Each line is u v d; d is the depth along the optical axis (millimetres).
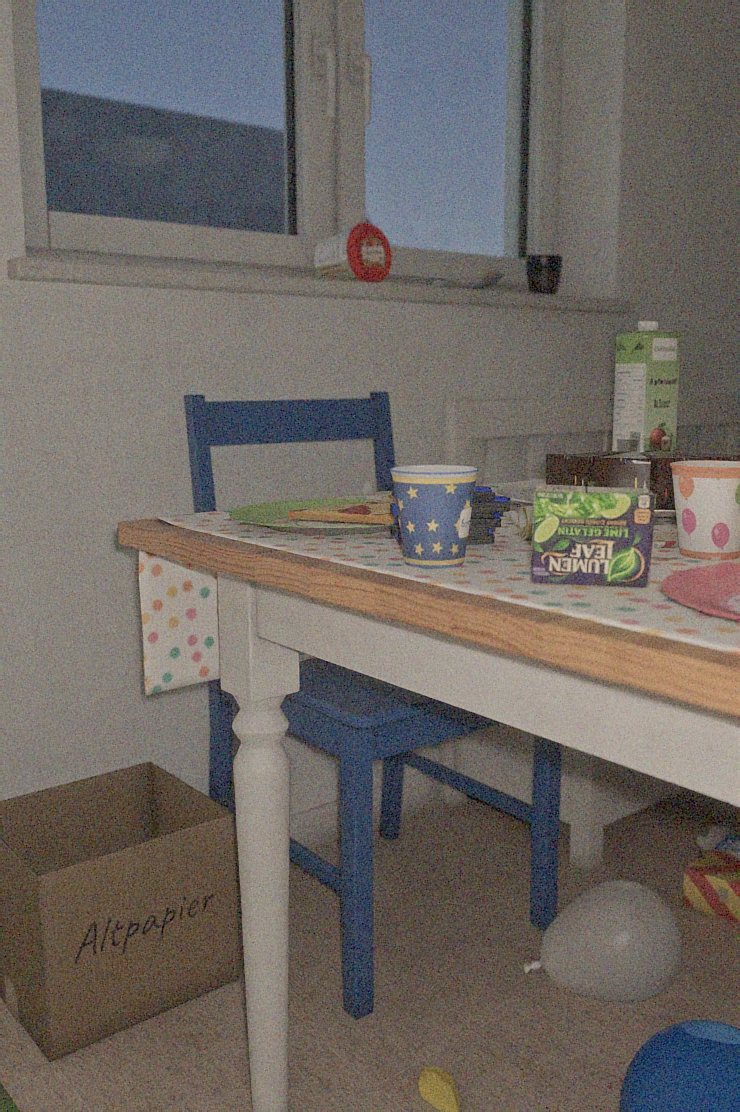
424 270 2184
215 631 1236
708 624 641
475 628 696
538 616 666
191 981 1484
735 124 2577
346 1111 1264
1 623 1541
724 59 2512
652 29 2324
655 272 2447
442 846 1976
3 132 1450
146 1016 1443
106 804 1655
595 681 738
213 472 1742
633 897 1454
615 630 629
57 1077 1328
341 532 1009
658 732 700
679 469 863
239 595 1097
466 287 2057
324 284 1789
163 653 1193
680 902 1762
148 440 1656
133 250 1759
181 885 1453
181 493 1708
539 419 2175
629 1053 1370
